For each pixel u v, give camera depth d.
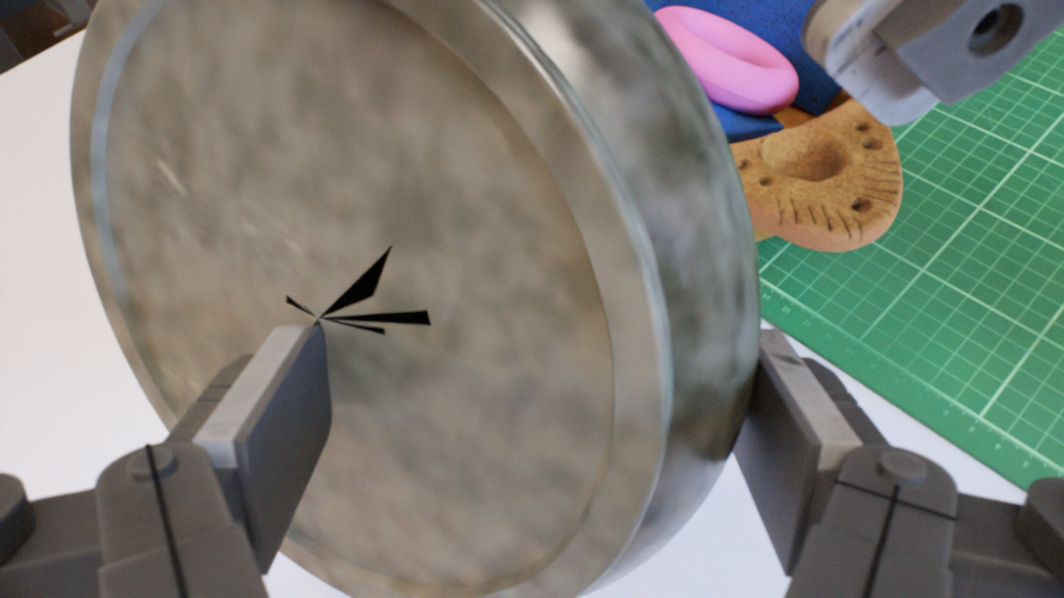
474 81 0.096
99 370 0.323
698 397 0.103
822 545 0.068
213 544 0.068
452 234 0.107
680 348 0.099
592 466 0.111
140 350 0.160
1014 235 0.327
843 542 0.069
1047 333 0.296
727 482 0.272
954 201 0.342
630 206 0.092
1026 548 0.082
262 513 0.100
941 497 0.082
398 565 0.145
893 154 0.268
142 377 0.163
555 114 0.090
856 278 0.320
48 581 0.081
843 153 0.272
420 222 0.110
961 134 0.368
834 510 0.080
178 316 0.151
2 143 0.423
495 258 0.105
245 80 0.117
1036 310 0.303
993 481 0.265
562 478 0.114
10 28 1.186
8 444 0.304
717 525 0.263
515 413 0.114
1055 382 0.283
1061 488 0.084
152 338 0.159
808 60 0.350
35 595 0.081
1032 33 0.086
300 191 0.120
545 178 0.096
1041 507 0.081
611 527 0.110
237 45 0.115
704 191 0.097
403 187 0.109
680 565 0.255
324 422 0.130
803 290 0.318
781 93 0.316
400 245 0.113
